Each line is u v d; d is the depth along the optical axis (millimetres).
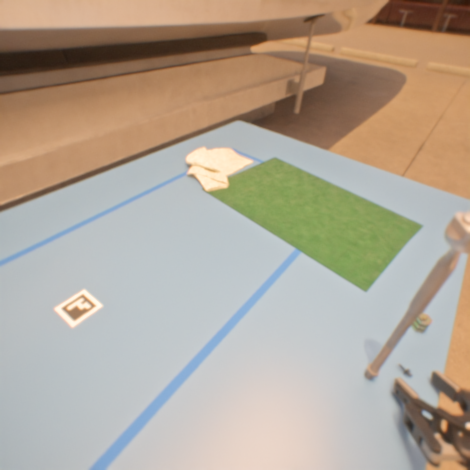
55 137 1273
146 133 1593
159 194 777
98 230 651
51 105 1210
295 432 382
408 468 363
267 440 373
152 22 1024
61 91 1218
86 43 1201
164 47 1535
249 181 859
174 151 976
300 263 622
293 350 470
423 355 480
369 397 423
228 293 547
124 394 401
